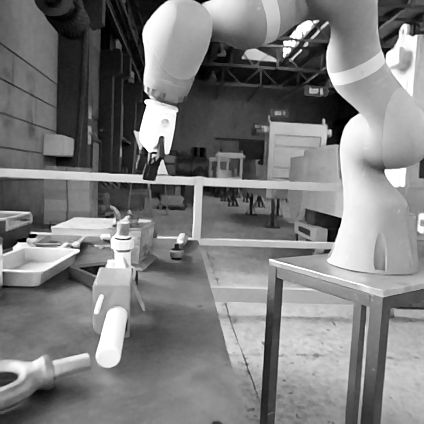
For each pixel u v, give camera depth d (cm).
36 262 103.1
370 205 113.6
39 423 38.9
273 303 123.2
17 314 67.3
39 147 972.7
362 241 113.6
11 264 97.2
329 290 106.7
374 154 113.3
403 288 98.8
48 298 76.3
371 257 111.7
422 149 108.8
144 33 93.0
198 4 84.8
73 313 69.0
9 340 57.1
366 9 94.5
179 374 49.7
